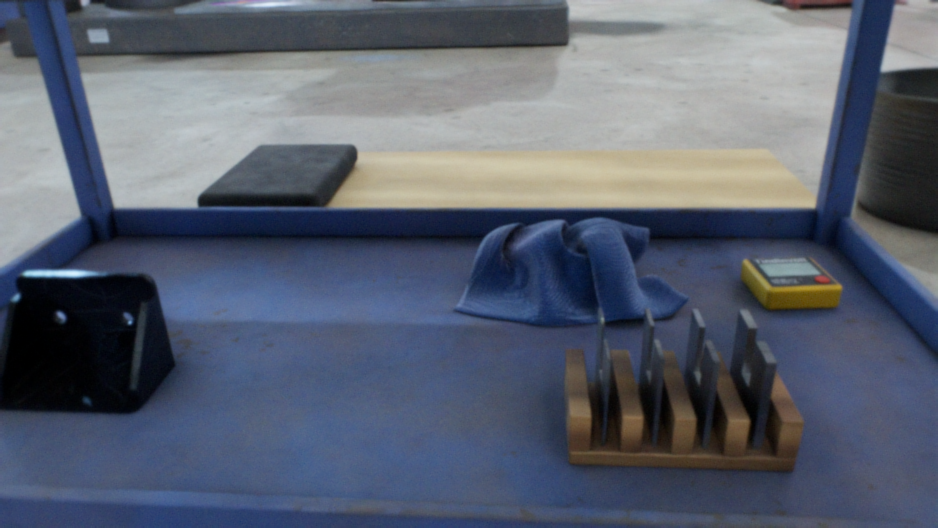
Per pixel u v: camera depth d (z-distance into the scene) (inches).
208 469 20.06
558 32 124.25
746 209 32.56
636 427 18.98
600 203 45.44
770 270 27.86
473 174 51.53
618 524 16.02
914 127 46.14
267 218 34.76
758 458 19.07
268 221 34.82
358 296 29.16
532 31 124.57
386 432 21.27
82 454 20.83
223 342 26.25
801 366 23.62
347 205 46.66
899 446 19.96
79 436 21.58
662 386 18.72
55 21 31.17
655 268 30.56
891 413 21.27
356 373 24.13
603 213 33.13
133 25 130.26
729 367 23.71
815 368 23.49
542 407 22.10
